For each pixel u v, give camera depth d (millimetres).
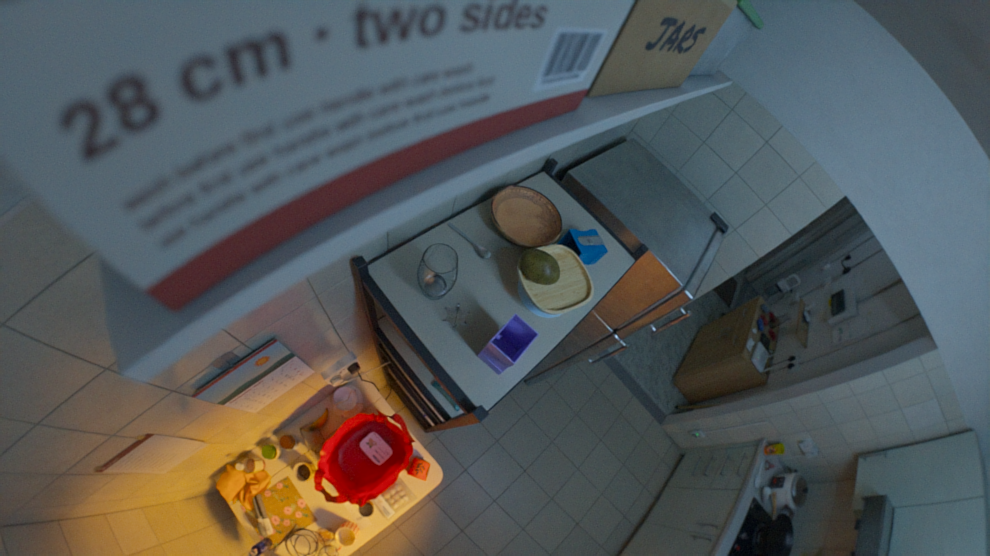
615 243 924
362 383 1367
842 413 1071
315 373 992
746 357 1884
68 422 261
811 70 684
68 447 276
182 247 90
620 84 300
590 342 1457
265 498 999
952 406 536
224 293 118
